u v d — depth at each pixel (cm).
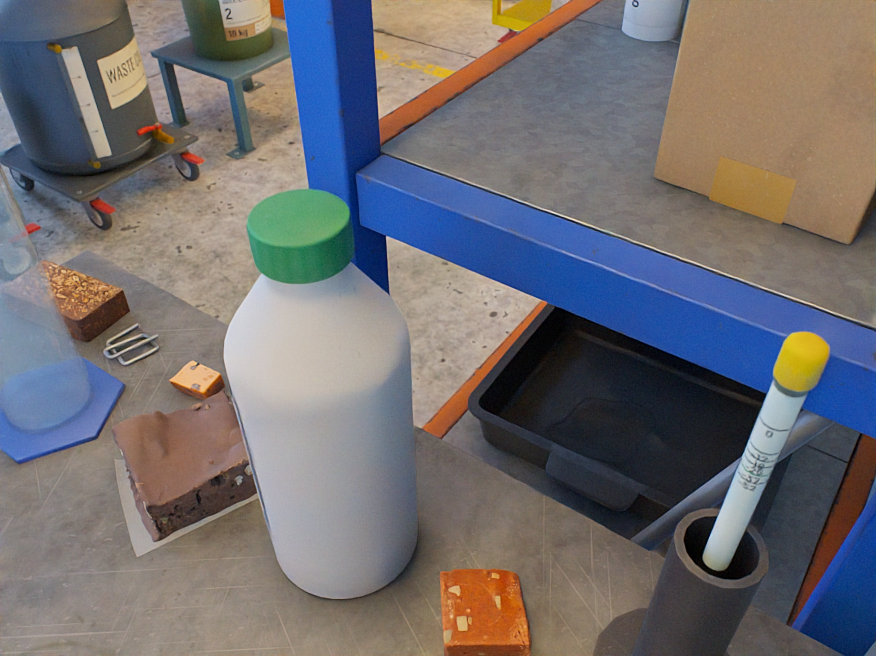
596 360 95.8
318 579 44.1
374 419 36.3
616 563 47.4
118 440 50.1
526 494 51.2
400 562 45.8
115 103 219.2
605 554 47.9
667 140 49.8
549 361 95.7
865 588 46.2
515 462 84.6
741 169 47.7
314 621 44.7
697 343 44.2
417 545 48.4
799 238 47.0
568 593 45.9
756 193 47.9
